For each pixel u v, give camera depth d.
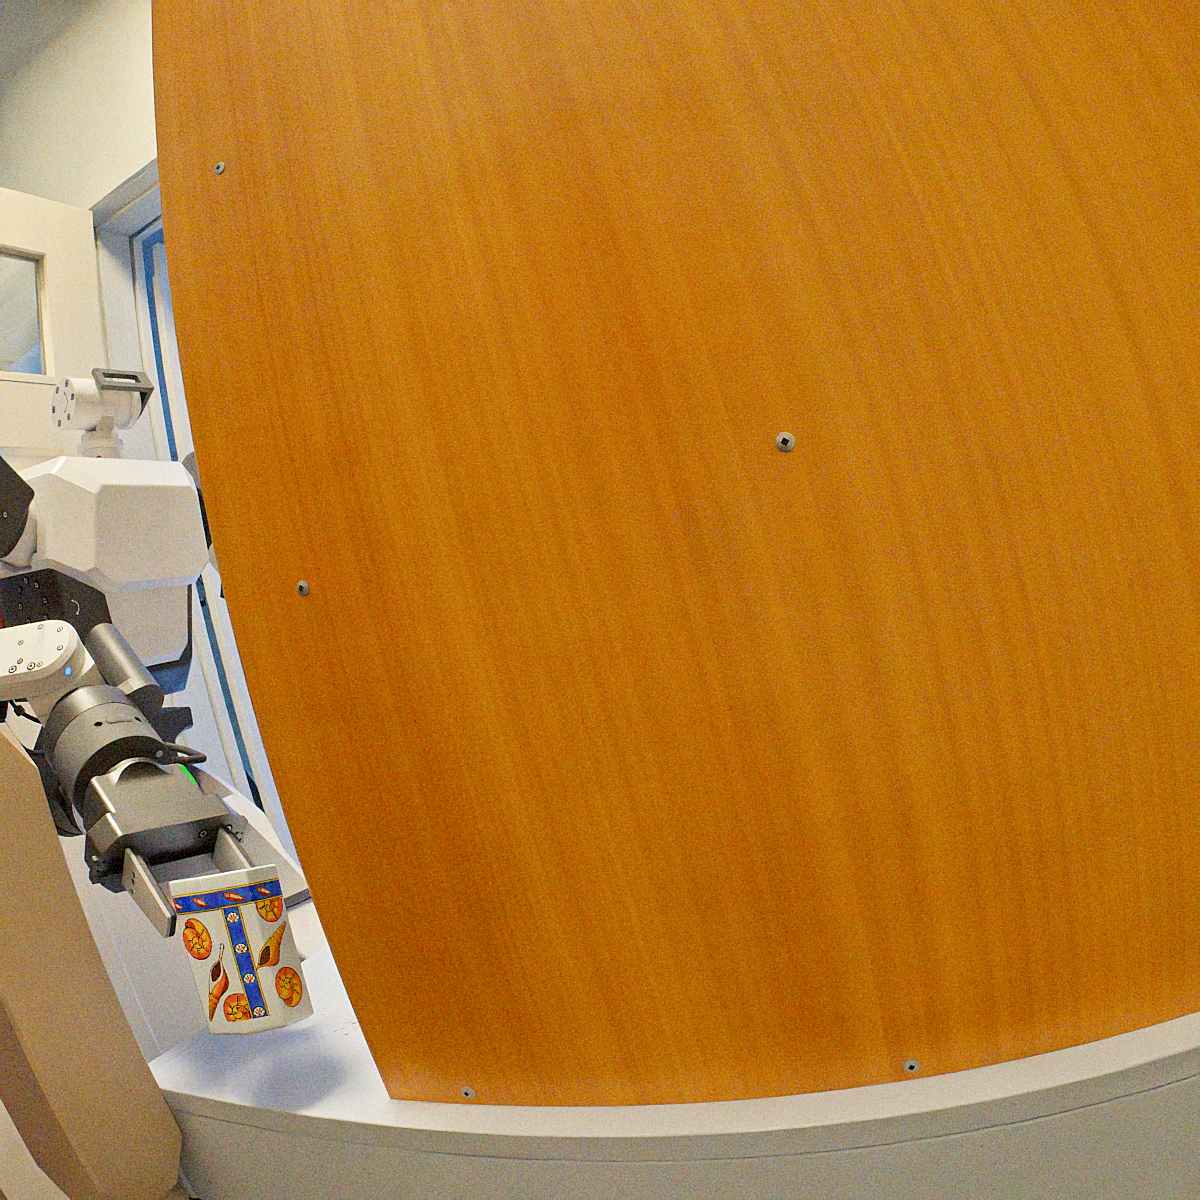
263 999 0.461
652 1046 0.396
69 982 0.457
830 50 0.329
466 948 0.425
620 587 0.383
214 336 0.449
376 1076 0.490
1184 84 0.275
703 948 0.383
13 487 0.824
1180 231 0.287
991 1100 0.315
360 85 0.407
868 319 0.338
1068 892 0.326
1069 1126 0.303
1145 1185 0.288
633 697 0.385
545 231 0.380
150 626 0.974
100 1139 0.425
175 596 1.022
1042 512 0.321
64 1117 0.408
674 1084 0.394
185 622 1.035
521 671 0.401
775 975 0.373
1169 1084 0.286
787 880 0.368
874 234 0.333
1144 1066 0.290
